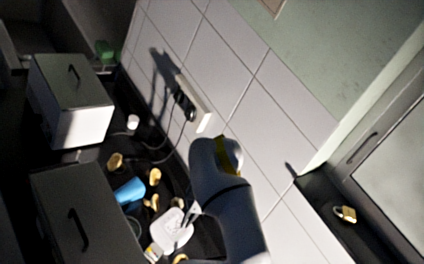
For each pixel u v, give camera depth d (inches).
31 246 43.61
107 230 41.23
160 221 51.57
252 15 46.19
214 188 29.07
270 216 48.03
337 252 41.69
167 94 60.81
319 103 40.93
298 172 44.04
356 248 40.12
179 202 54.86
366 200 43.84
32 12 82.78
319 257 43.47
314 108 41.44
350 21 37.46
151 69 63.19
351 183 44.89
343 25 38.01
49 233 39.68
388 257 41.42
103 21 71.69
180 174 58.36
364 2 36.29
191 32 54.68
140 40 64.46
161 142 61.05
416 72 38.25
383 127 41.37
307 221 44.01
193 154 31.82
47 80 50.85
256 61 46.54
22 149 51.47
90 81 54.36
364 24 36.52
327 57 39.66
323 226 42.54
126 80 66.50
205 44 52.84
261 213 49.09
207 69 53.18
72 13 74.68
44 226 40.55
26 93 56.73
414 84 38.66
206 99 54.11
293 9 41.93
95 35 73.10
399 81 39.48
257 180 48.87
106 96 53.71
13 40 77.32
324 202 42.95
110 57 70.27
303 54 41.68
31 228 44.95
